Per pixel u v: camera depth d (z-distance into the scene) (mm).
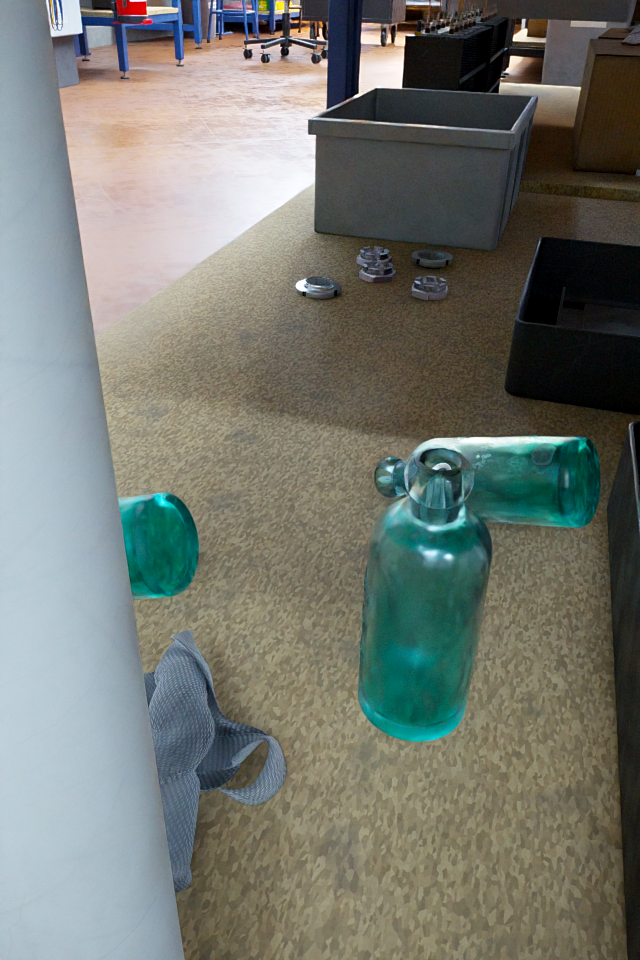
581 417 761
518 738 444
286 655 494
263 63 4899
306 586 549
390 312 982
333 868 379
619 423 752
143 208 2016
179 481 657
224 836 392
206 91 3822
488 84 2215
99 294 1497
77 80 3948
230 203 2070
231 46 5831
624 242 1246
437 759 431
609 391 758
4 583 104
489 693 471
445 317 970
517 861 383
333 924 357
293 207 1393
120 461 682
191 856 367
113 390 793
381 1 5785
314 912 361
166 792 364
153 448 701
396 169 1172
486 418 756
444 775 423
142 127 2982
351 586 550
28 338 93
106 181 2254
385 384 814
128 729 139
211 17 5970
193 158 2531
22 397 95
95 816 137
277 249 1189
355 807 406
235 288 1045
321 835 393
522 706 463
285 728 447
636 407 758
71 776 128
